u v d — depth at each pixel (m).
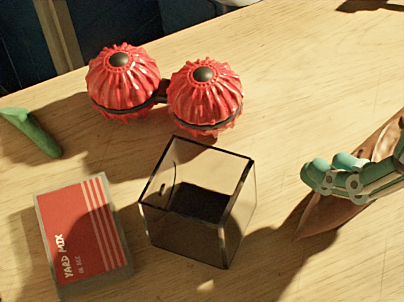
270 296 0.776
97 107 0.879
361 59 0.924
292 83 0.913
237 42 0.952
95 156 0.880
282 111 0.893
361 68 0.917
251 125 0.886
